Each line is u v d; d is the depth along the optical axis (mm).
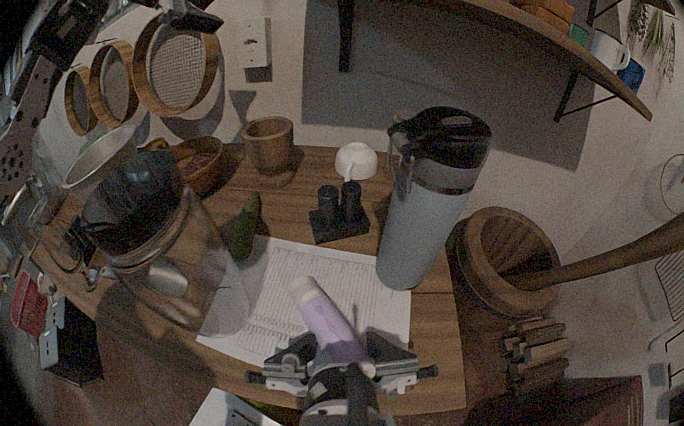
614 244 646
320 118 575
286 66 471
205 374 222
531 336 836
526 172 645
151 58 366
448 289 351
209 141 471
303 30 408
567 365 685
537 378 676
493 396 787
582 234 862
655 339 269
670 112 244
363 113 561
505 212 645
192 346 244
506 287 465
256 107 548
